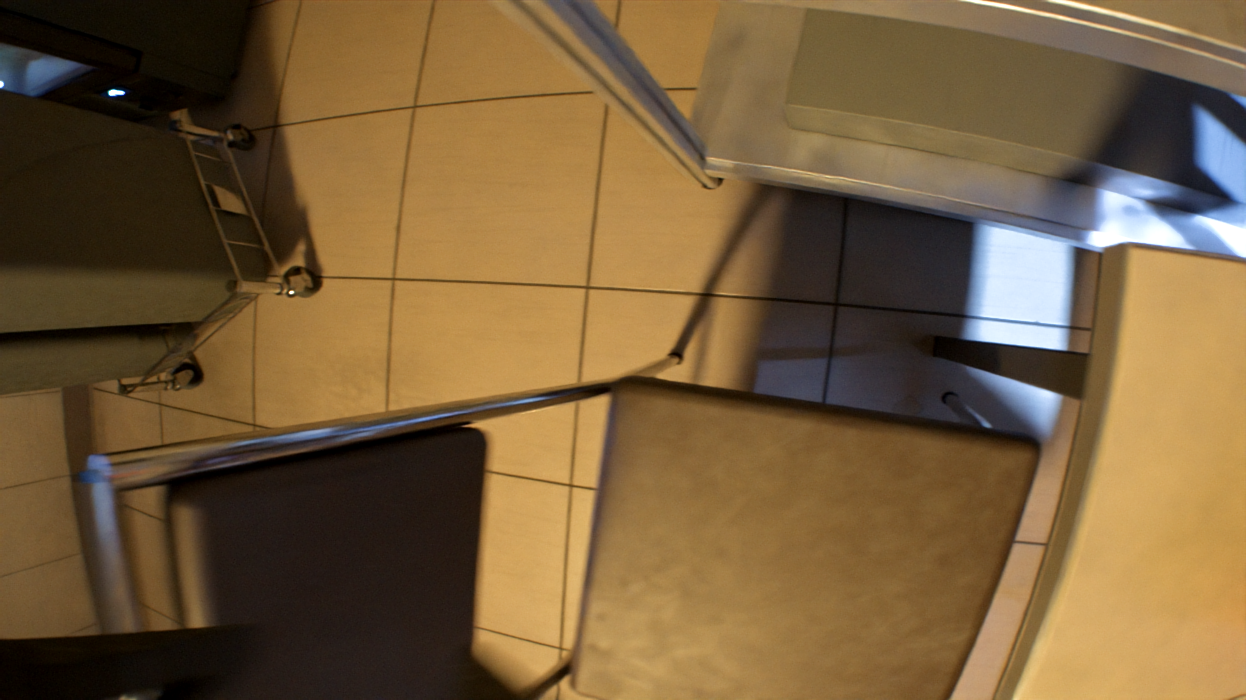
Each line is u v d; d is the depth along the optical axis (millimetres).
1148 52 241
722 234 977
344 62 1155
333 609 307
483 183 1086
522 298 1087
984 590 482
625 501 567
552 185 1049
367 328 1192
